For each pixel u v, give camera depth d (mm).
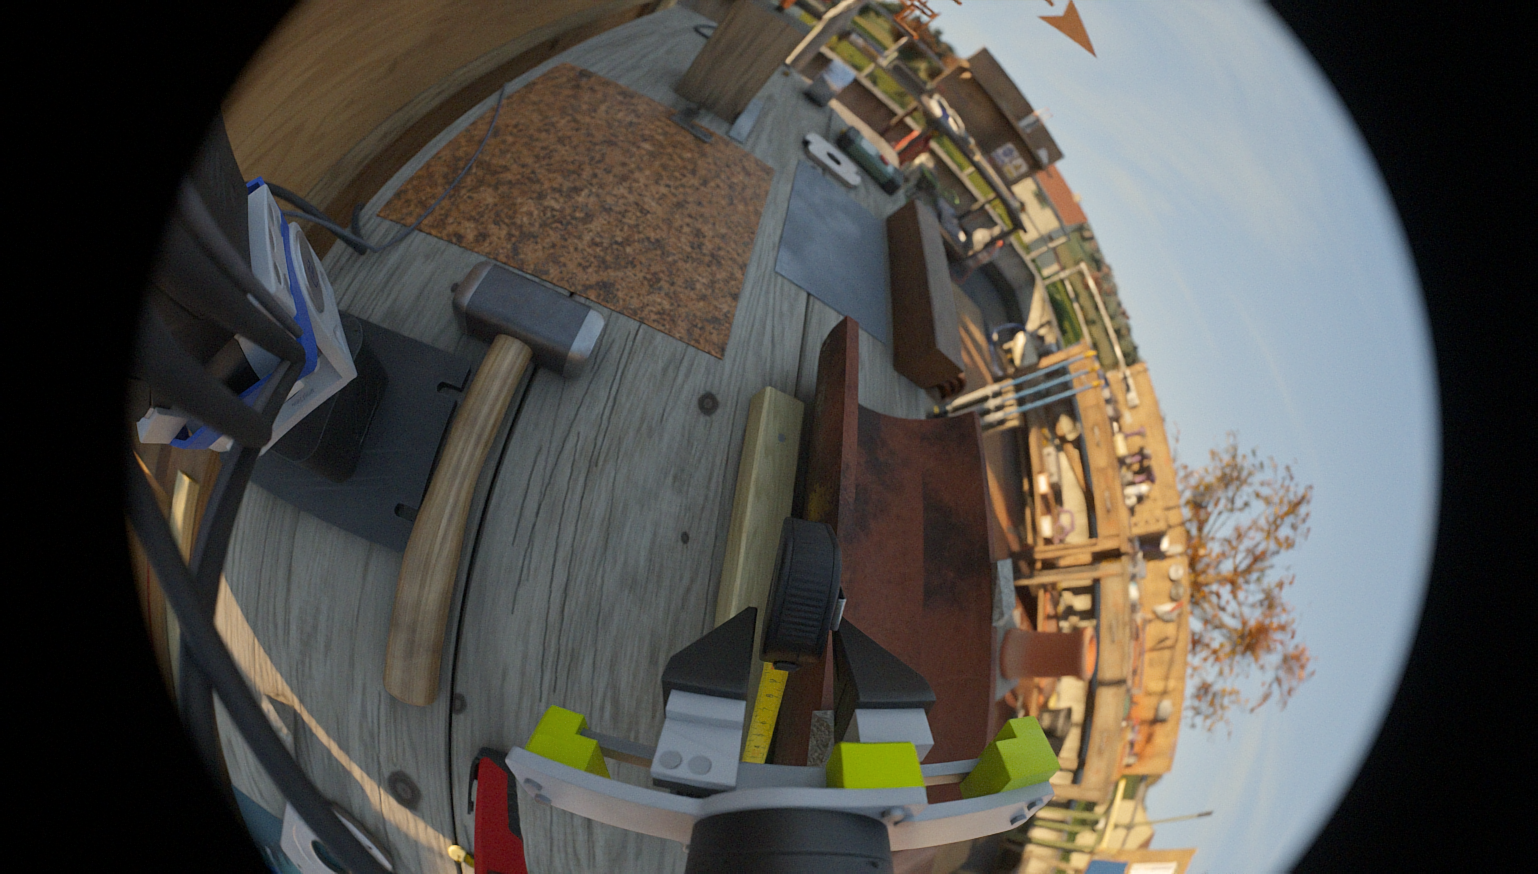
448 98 258
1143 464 2250
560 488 231
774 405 320
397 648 125
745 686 104
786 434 320
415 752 122
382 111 145
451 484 168
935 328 449
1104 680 1589
